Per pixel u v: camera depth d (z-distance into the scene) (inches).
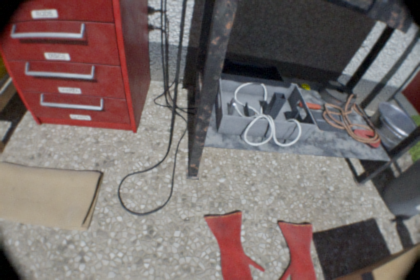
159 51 44.52
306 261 28.83
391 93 54.88
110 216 29.05
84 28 23.23
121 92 31.62
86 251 25.48
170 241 28.45
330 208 36.15
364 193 39.61
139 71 36.58
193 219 31.01
